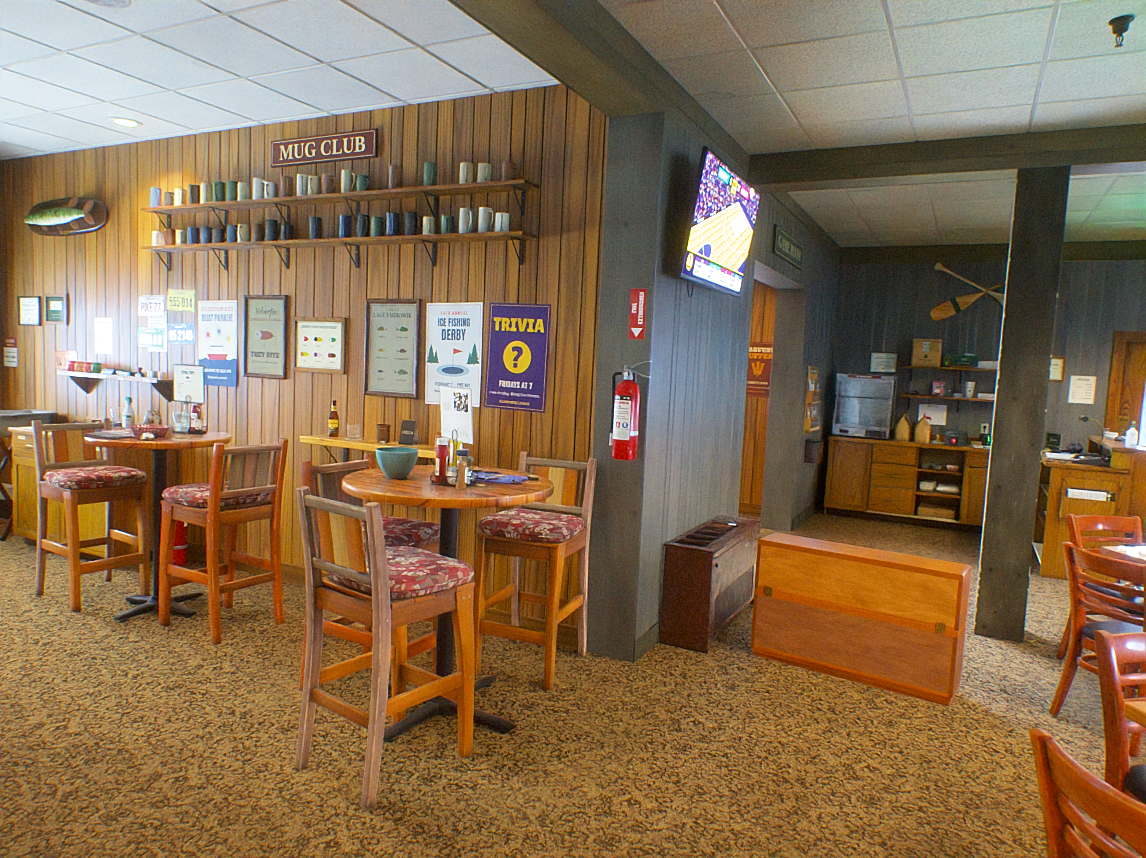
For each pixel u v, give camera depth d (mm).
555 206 4215
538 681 3852
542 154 4239
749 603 5275
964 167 4769
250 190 5266
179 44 3865
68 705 3368
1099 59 3531
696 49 3628
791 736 3396
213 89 4520
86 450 4929
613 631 4199
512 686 3779
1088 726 3635
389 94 4479
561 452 4285
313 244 4894
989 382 8450
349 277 4911
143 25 3653
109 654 3936
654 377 4080
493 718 3336
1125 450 6075
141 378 5641
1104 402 7983
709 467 5116
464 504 2962
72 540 4479
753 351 8470
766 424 8452
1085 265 7991
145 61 4118
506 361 4411
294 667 3883
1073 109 4185
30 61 4208
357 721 2772
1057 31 3271
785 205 6420
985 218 7085
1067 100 4072
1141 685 3360
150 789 2764
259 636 4278
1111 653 2318
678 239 4252
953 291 8557
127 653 3960
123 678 3664
